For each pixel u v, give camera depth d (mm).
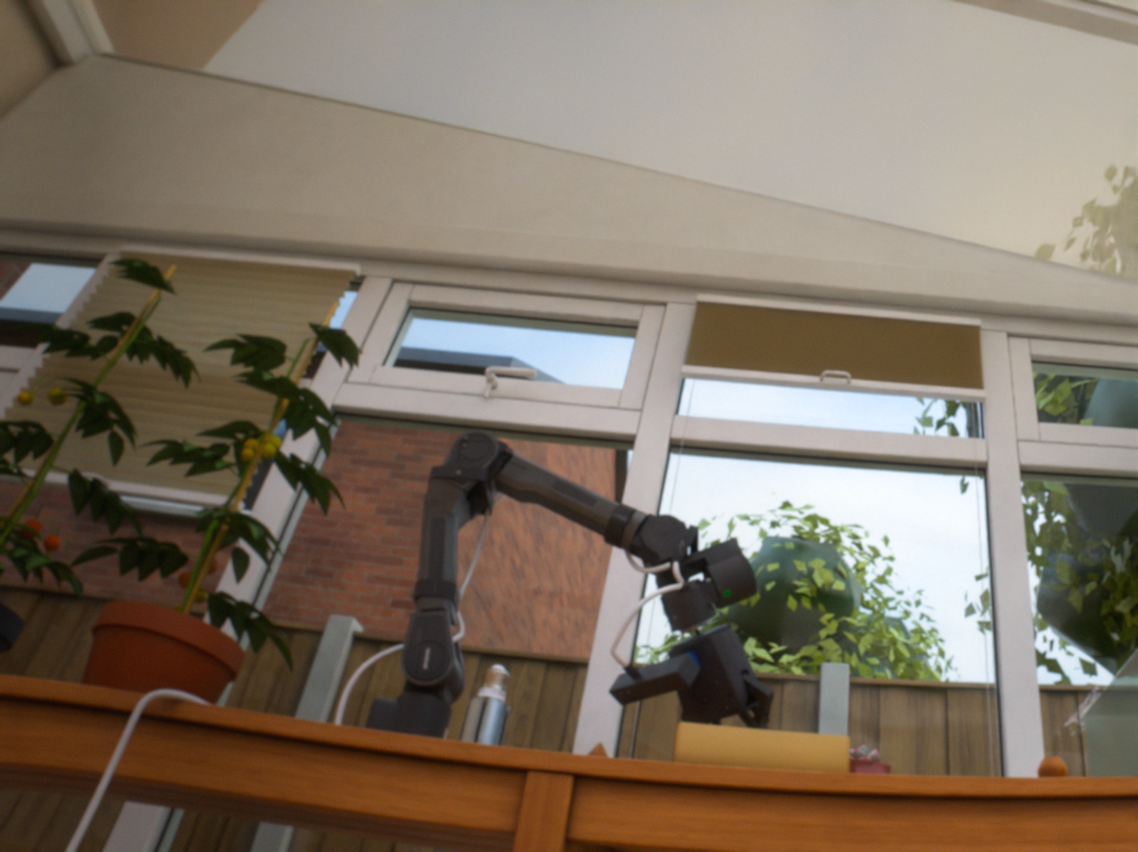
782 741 869
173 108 2370
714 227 2344
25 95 2324
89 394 1233
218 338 1825
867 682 3258
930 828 819
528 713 2993
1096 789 853
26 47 2302
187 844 2477
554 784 784
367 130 2413
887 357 2082
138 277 1395
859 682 3254
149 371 1734
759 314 2111
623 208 2344
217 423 1685
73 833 2424
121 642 974
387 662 3011
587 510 1154
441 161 2368
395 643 3063
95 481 1232
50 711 731
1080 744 3227
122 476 1572
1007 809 841
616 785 801
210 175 2209
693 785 811
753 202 2429
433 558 1054
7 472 1122
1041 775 941
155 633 993
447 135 2443
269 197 2187
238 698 2809
